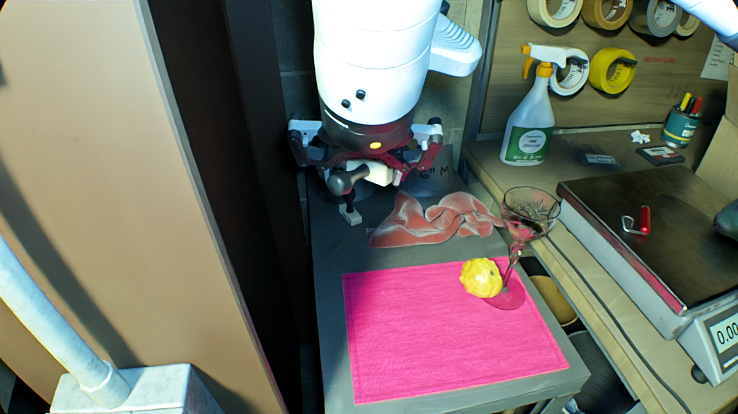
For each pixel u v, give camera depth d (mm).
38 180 143
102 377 200
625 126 1075
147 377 231
